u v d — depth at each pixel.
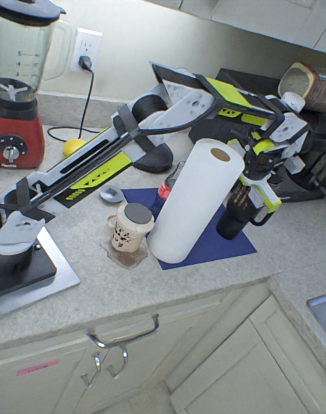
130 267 0.786
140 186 1.001
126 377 1.179
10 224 0.570
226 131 1.117
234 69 1.219
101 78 1.032
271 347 0.985
